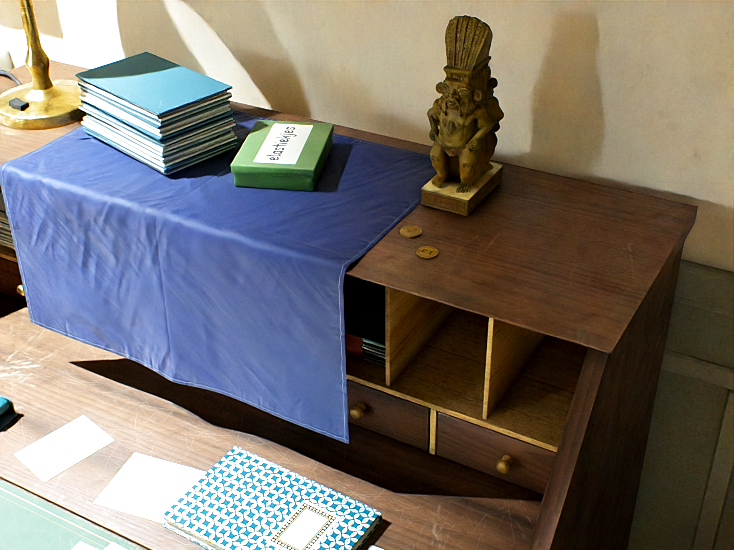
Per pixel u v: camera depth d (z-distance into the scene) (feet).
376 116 4.326
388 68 4.174
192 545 3.620
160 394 4.344
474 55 3.412
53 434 4.134
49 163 4.047
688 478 4.429
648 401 4.044
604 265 3.341
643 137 3.752
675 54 3.538
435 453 3.997
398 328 3.876
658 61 3.581
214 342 3.840
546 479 3.749
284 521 3.637
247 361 3.794
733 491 4.340
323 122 4.353
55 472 3.945
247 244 3.496
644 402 3.955
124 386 4.394
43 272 4.183
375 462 3.967
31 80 4.821
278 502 3.717
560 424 3.749
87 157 4.091
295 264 3.414
